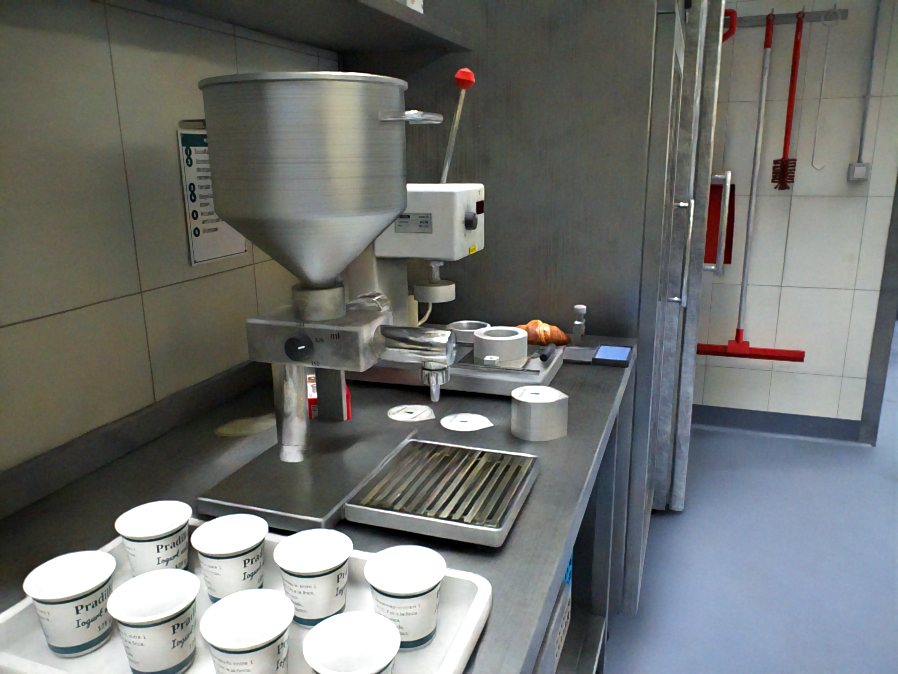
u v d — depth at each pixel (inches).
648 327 64.79
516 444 40.21
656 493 100.37
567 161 63.44
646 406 66.69
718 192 119.35
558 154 63.56
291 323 32.37
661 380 92.74
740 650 74.28
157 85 41.26
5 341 33.28
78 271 36.94
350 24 46.75
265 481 33.47
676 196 89.61
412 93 66.82
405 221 47.63
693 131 88.44
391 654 19.44
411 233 47.77
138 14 39.49
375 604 23.22
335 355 31.91
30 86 33.53
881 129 112.50
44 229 34.82
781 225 120.89
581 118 62.11
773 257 122.57
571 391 49.03
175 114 42.83
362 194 28.87
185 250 44.57
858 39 110.60
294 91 26.95
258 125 27.42
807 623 78.35
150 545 26.07
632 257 63.57
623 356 55.33
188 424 44.02
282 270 55.26
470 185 49.50
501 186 66.09
